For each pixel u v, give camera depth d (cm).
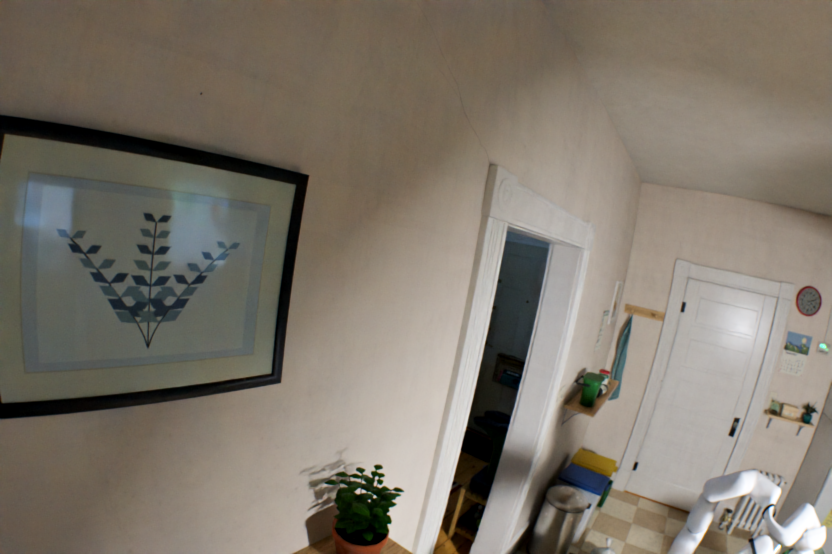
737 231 266.5
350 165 64.0
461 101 84.4
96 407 36.8
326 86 56.6
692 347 288.1
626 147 236.6
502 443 226.5
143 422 43.4
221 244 48.1
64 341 33.7
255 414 58.0
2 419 28.0
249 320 53.6
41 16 24.4
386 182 71.4
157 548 45.3
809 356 222.3
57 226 31.6
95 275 35.9
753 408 248.3
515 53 99.8
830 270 213.6
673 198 300.7
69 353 34.3
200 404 50.1
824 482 161.6
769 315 247.6
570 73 135.6
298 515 68.9
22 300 29.3
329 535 77.2
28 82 25.9
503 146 103.1
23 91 25.7
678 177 269.0
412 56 69.5
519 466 195.5
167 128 40.1
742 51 93.8
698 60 111.2
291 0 47.9
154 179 39.5
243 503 58.1
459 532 233.6
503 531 197.9
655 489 294.4
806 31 67.2
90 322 36.1
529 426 193.8
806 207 220.5
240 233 50.0
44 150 28.8
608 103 176.5
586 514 234.8
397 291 80.0
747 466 245.6
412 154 75.3
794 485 209.8
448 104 81.0
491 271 106.4
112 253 37.2
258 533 61.4
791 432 224.8
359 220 68.1
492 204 98.3
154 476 45.0
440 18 73.2
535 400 192.8
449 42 77.0
